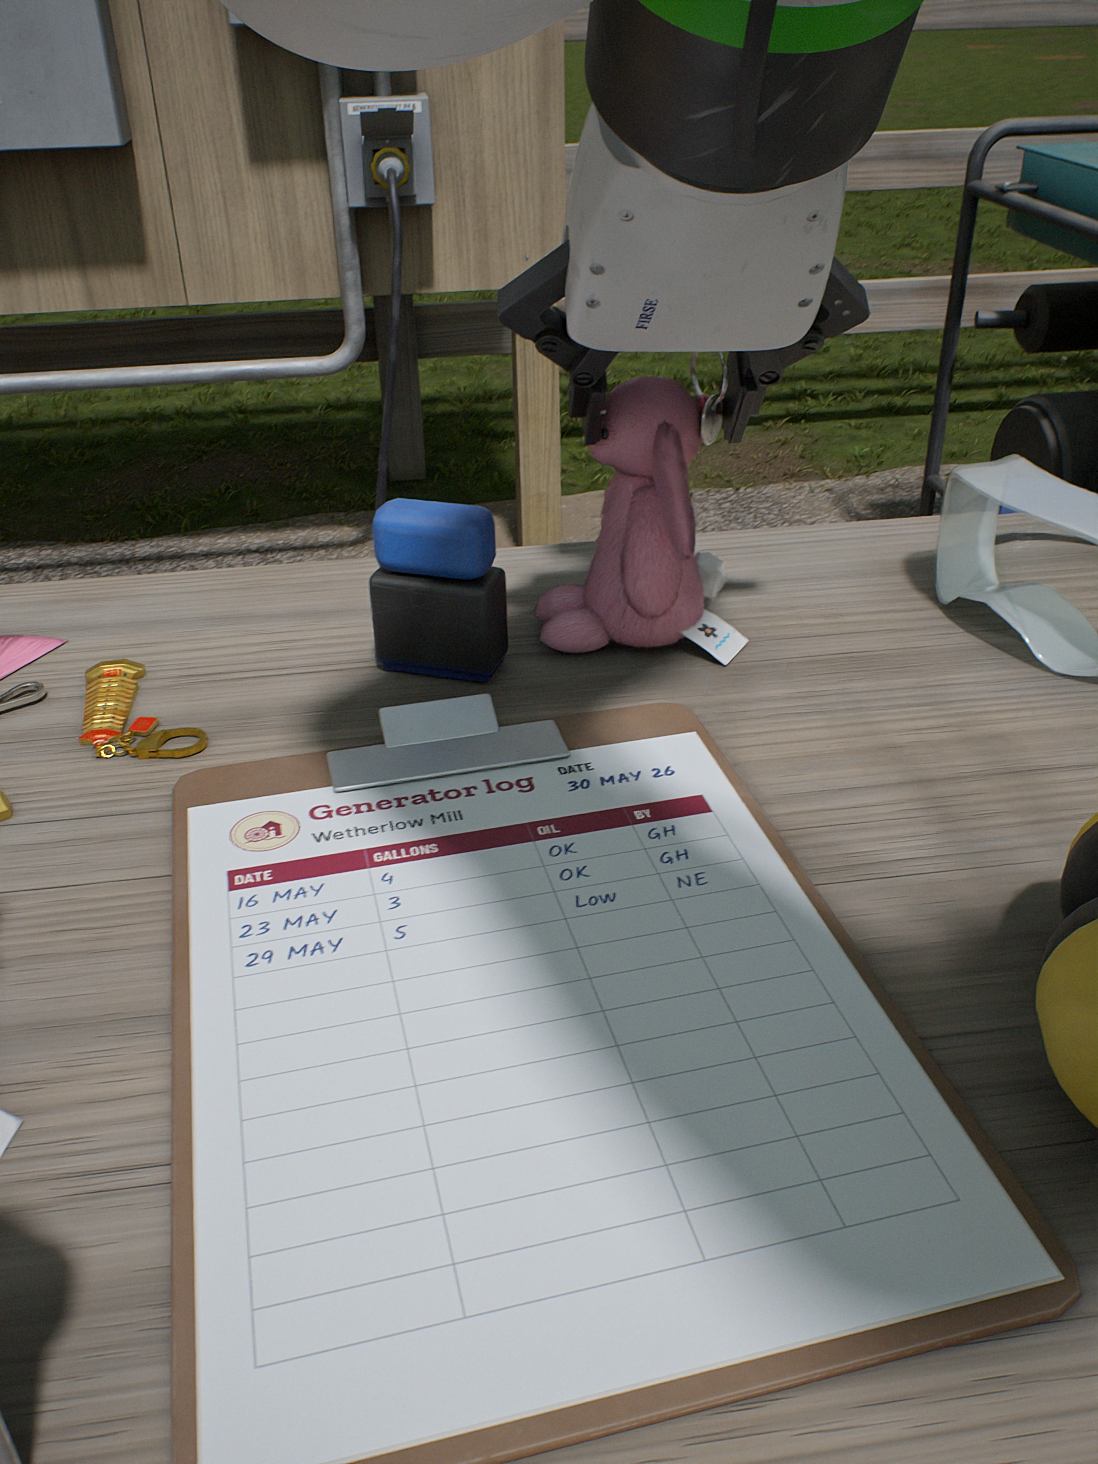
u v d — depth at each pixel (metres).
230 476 3.466
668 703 0.580
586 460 3.510
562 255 0.494
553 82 2.386
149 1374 0.314
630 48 0.378
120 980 0.435
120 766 0.551
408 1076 0.389
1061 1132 0.372
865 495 3.251
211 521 3.191
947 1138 0.364
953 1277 0.326
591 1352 0.311
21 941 0.454
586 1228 0.341
